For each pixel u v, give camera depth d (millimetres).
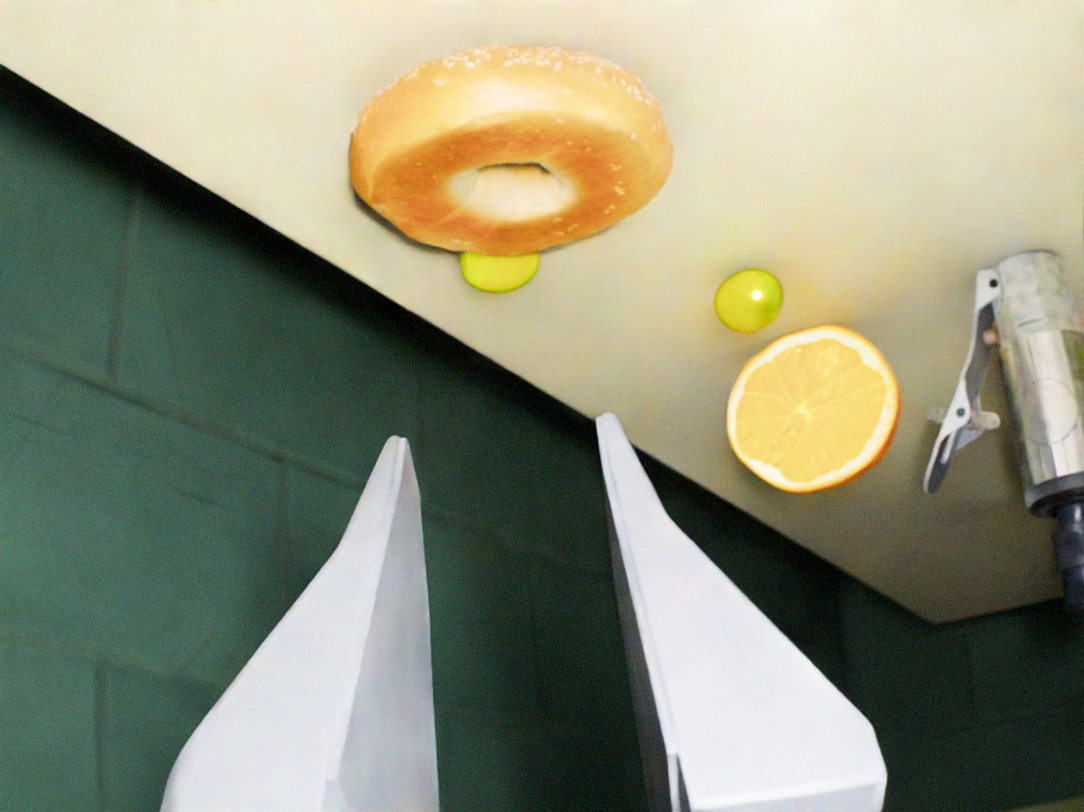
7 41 267
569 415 1502
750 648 131
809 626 2263
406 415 1164
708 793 113
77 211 809
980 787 2216
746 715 122
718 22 295
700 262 425
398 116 287
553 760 1256
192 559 846
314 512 997
